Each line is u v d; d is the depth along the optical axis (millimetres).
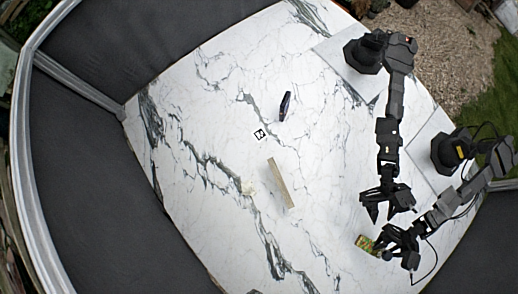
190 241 685
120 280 300
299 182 734
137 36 615
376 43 721
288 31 900
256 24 915
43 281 126
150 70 812
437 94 1812
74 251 244
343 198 716
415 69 1876
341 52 851
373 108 800
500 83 1885
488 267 390
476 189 358
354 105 803
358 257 660
